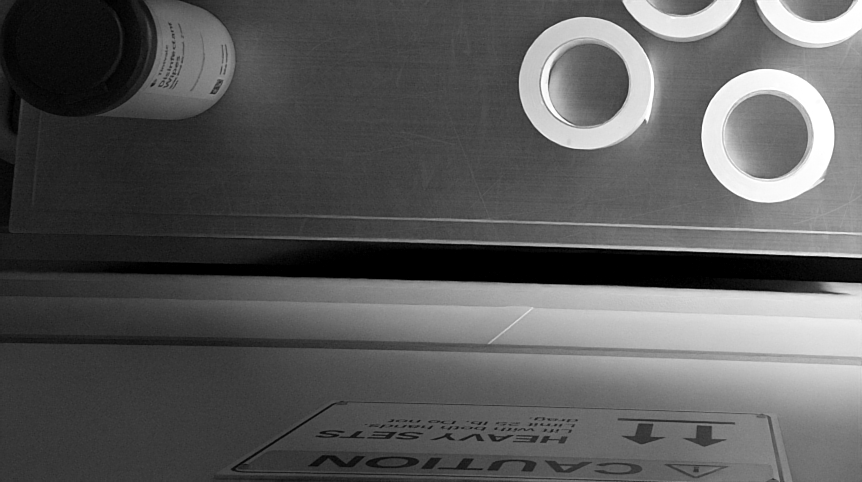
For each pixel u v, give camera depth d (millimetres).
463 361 954
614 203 1242
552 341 1060
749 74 1202
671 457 661
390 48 1256
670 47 1255
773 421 760
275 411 761
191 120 1250
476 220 1242
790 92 1201
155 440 683
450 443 678
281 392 819
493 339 1055
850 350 1068
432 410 761
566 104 1251
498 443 680
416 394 822
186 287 1286
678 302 1283
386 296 1284
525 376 898
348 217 1243
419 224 1245
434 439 686
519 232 1244
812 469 656
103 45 1050
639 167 1245
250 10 1259
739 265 1883
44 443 674
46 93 1054
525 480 606
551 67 1245
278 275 1310
